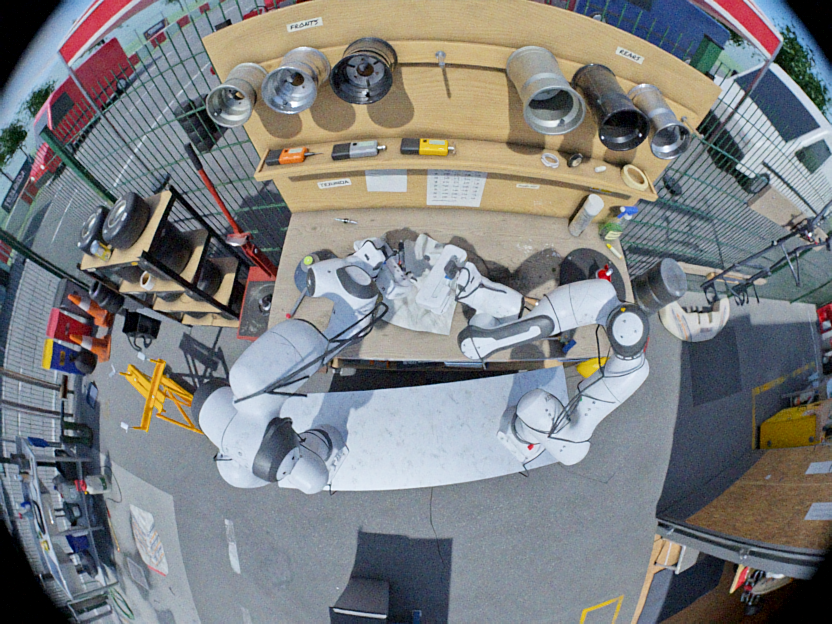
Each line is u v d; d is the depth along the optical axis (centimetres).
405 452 99.2
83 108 319.9
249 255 128.5
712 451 152.4
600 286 61.2
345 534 146.5
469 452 99.2
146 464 148.7
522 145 82.3
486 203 113.6
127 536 116.7
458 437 101.1
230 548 134.1
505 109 69.9
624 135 51.7
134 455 149.5
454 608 126.2
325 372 179.7
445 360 100.0
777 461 90.6
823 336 178.4
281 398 41.8
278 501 151.7
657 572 118.9
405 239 113.6
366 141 78.6
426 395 106.1
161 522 131.9
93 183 71.3
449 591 131.9
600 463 159.9
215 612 105.6
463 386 107.2
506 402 105.1
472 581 134.6
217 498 147.8
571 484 156.3
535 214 117.9
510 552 141.7
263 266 143.7
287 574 131.8
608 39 40.7
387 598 114.6
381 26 46.3
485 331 73.0
